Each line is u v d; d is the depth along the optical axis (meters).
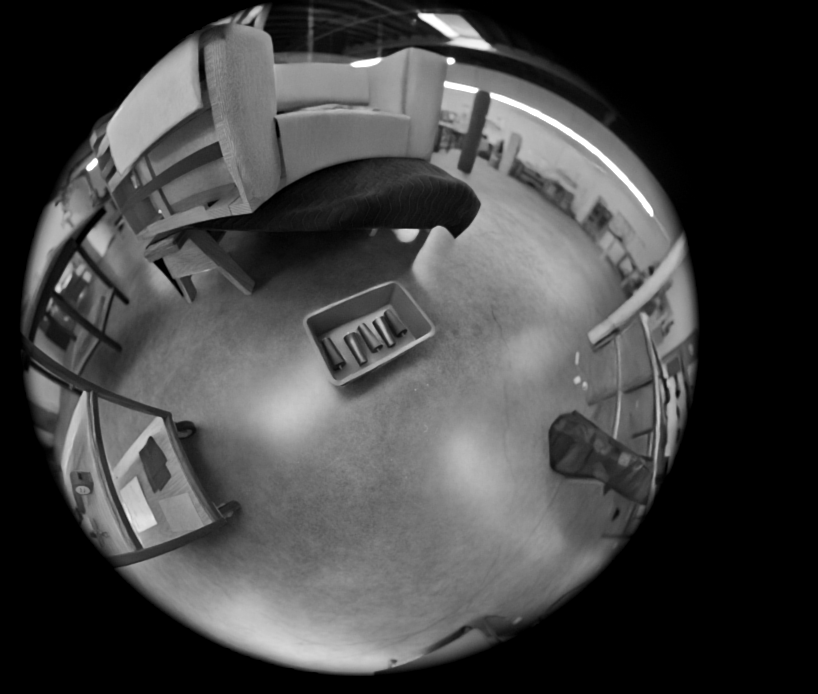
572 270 1.316
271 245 1.121
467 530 0.423
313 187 0.691
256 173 0.370
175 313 0.862
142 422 0.529
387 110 0.660
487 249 1.203
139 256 1.277
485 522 0.428
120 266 1.262
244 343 0.791
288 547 0.394
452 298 0.943
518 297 0.987
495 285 1.018
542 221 1.911
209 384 0.688
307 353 0.781
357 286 0.955
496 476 0.530
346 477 0.561
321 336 0.815
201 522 0.266
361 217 0.639
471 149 2.068
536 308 0.957
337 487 0.541
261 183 0.409
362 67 0.485
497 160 3.415
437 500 0.509
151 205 0.470
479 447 0.600
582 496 0.317
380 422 0.661
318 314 0.715
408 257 1.078
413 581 0.308
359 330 0.804
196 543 0.289
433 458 0.593
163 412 0.423
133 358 0.692
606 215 1.944
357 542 0.429
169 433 0.430
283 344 0.796
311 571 0.339
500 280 1.046
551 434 0.558
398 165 0.707
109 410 0.479
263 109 0.245
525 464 0.533
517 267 1.142
